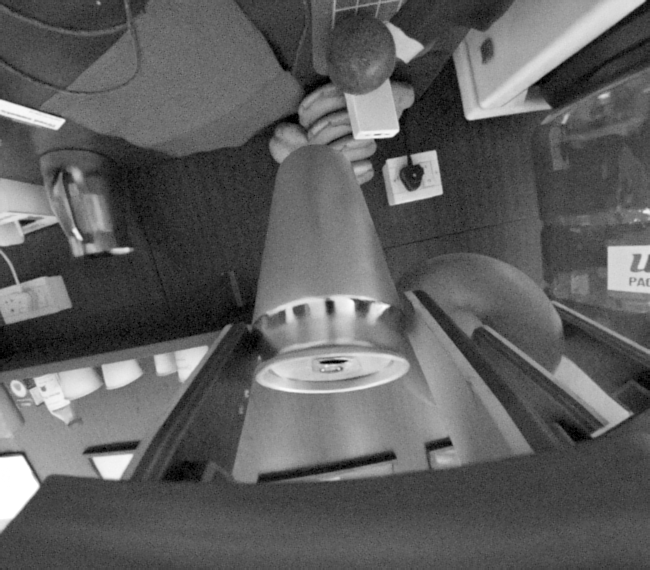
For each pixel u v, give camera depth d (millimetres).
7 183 327
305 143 384
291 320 68
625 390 84
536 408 86
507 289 111
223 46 222
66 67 191
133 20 168
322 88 300
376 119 288
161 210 452
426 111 425
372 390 519
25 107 217
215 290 479
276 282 79
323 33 231
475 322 495
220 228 459
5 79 181
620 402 86
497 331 115
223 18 191
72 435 541
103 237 348
